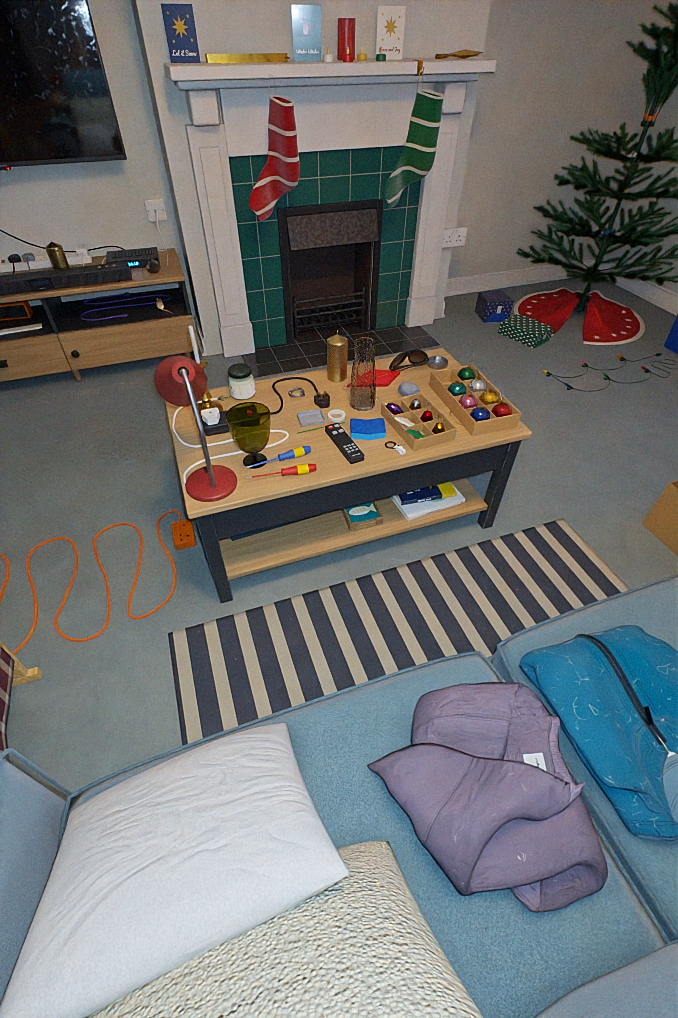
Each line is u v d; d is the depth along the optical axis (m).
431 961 0.433
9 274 2.036
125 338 2.282
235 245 2.237
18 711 1.268
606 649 0.860
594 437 2.103
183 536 1.653
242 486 1.257
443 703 0.763
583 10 2.369
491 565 1.609
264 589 1.540
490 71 1.980
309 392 1.571
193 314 2.716
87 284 2.093
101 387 2.367
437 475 1.443
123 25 1.891
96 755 1.193
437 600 1.512
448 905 0.656
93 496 1.833
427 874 0.681
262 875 0.497
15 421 2.168
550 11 2.326
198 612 1.480
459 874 0.627
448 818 0.647
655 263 2.475
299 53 1.844
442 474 1.448
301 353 2.606
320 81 1.872
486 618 1.467
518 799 0.649
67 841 0.617
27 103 1.856
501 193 2.843
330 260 2.696
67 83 1.856
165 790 0.628
